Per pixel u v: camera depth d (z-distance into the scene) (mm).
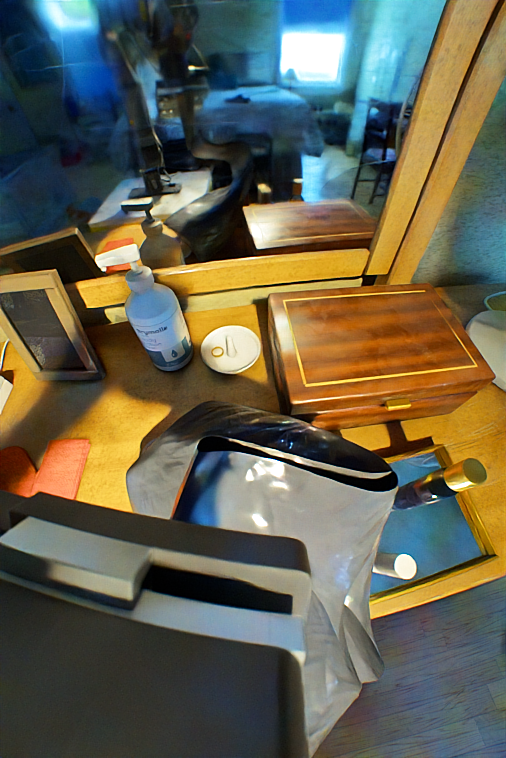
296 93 232
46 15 163
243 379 410
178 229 335
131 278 299
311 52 205
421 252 399
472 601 809
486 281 590
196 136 253
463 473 216
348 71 219
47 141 228
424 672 708
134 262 290
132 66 196
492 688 671
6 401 395
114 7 165
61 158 243
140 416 377
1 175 240
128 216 310
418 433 352
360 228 370
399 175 305
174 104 226
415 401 311
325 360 303
